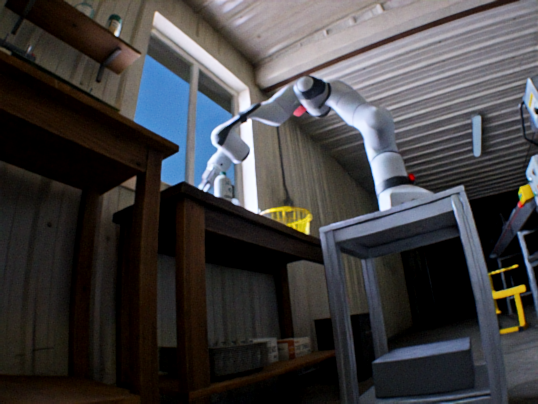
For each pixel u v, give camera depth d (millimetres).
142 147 808
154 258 732
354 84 2542
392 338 3812
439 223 963
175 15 1828
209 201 996
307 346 1545
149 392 592
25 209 851
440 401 606
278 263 1890
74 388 588
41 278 834
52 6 929
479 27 1843
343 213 3484
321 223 2844
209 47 2106
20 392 459
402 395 693
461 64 2232
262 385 1499
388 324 3840
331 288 842
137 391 585
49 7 929
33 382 581
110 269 1057
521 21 1737
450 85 2489
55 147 776
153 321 670
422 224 948
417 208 772
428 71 2348
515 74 2260
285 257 1826
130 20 1494
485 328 589
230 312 1518
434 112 2870
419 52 2156
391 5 2002
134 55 1221
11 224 799
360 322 1761
